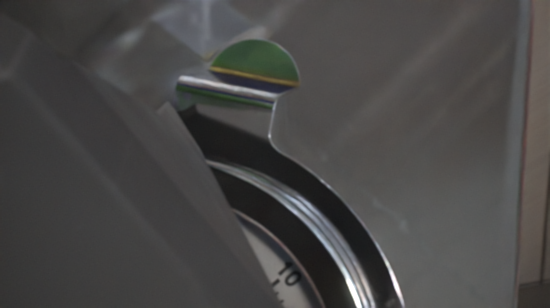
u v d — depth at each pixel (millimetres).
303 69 168
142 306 68
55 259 66
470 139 181
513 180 187
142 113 89
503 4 171
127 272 66
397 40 170
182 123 140
